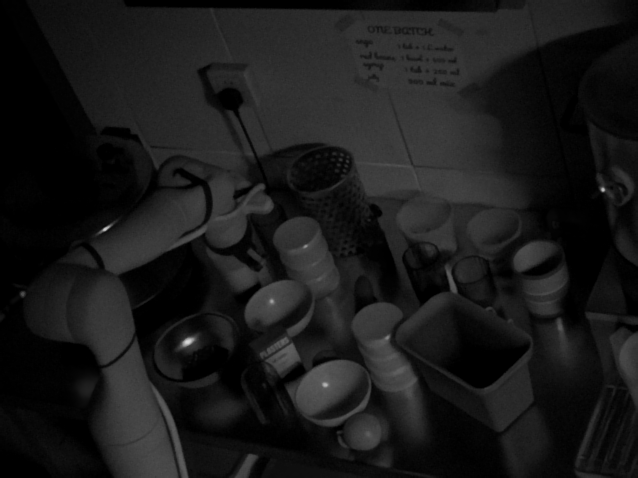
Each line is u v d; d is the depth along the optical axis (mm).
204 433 2348
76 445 3570
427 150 2510
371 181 2639
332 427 2274
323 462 2250
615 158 1870
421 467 2163
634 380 2158
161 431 1747
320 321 2460
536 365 2244
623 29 2127
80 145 2570
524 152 2413
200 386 2386
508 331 2134
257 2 2083
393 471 2178
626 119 1834
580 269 2368
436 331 2235
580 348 2243
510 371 2080
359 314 2396
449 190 2568
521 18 2192
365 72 2424
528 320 2319
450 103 2397
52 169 2506
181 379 2362
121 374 1651
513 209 2525
